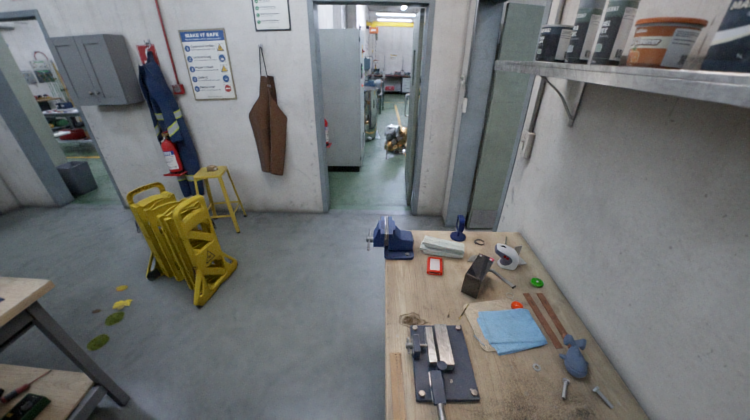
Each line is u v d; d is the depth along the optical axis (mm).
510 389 705
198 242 2023
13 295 905
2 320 830
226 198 2658
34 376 1218
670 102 607
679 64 466
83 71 2217
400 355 793
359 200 3537
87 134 5227
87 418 1277
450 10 2199
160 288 2114
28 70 6364
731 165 485
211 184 3056
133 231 2801
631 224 723
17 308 874
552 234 1104
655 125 649
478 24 2048
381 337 1828
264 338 1782
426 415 651
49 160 3070
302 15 2223
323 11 3824
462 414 652
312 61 2412
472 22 2121
